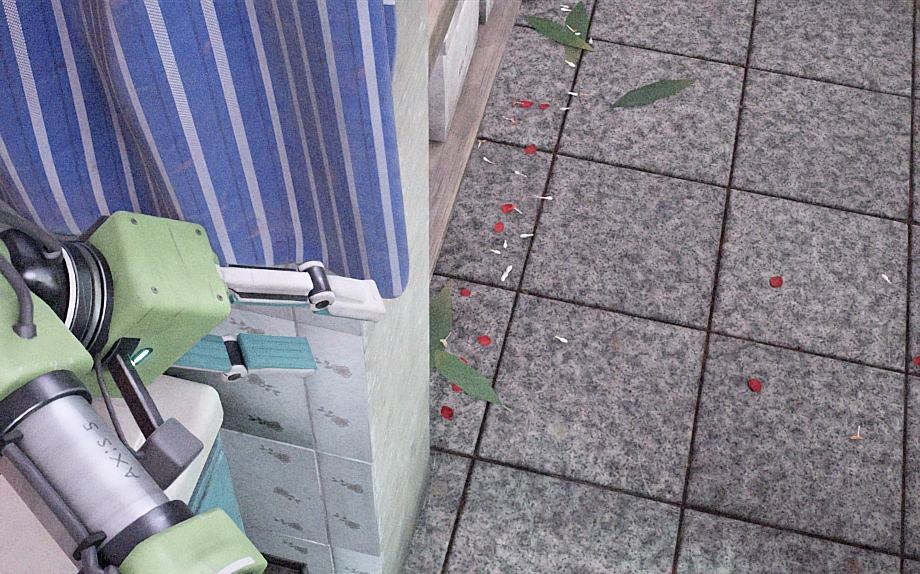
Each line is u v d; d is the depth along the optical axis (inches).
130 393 24.04
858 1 90.61
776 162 80.44
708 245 75.98
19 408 20.21
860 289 74.21
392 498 53.13
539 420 67.98
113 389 25.93
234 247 34.13
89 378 25.06
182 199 31.50
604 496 65.25
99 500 19.84
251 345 29.67
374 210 30.61
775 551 63.58
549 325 71.93
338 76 26.85
